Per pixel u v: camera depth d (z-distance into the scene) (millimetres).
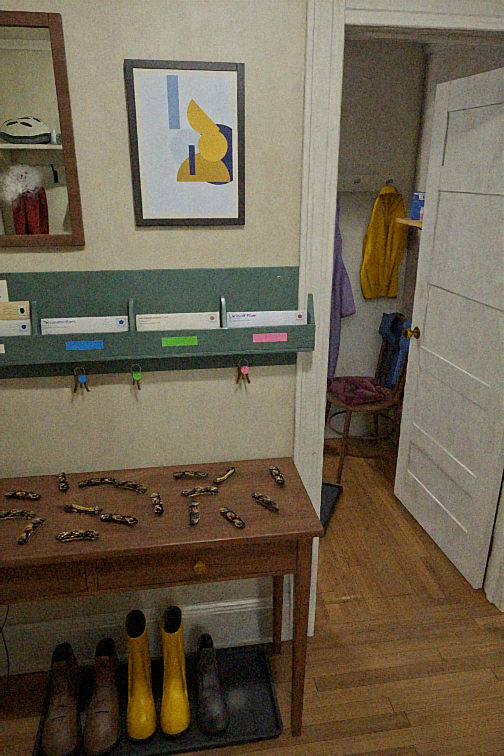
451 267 2363
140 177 1472
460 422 2401
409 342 2978
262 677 1961
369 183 3167
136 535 1435
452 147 2301
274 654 2063
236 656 2041
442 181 2374
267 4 1392
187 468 1756
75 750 1686
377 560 2562
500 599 2261
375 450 3565
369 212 3242
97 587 1441
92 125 1425
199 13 1376
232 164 1497
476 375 2261
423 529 2785
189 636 2049
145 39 1377
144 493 1620
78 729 1726
